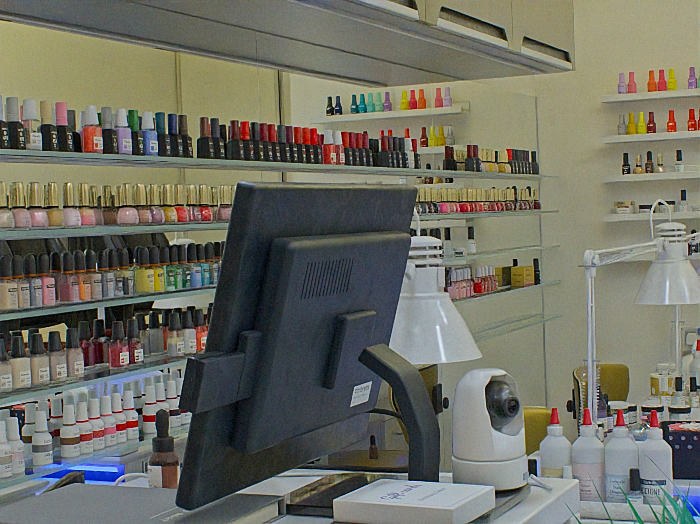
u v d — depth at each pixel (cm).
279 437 122.7
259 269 115.9
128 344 221.2
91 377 216.1
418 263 201.8
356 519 117.1
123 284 219.2
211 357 110.9
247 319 116.2
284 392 121.2
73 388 201.2
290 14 252.3
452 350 198.5
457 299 376.5
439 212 349.9
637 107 437.8
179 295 229.1
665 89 428.3
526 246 437.7
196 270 238.6
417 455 126.4
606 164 443.1
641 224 439.2
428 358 197.0
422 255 203.0
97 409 211.3
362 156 306.6
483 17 303.2
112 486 133.6
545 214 452.8
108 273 214.4
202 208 242.5
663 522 95.8
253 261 114.5
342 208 128.5
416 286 201.9
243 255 112.7
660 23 433.3
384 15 258.0
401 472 144.7
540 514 125.2
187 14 247.6
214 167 252.8
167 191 231.9
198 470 115.3
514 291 401.9
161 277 228.3
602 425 303.6
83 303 215.6
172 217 231.3
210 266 243.9
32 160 203.0
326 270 122.9
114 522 117.3
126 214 220.2
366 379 138.9
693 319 433.6
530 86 448.0
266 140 265.1
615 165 441.9
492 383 129.0
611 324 445.1
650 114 430.5
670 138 424.9
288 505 126.3
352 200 130.1
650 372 440.4
